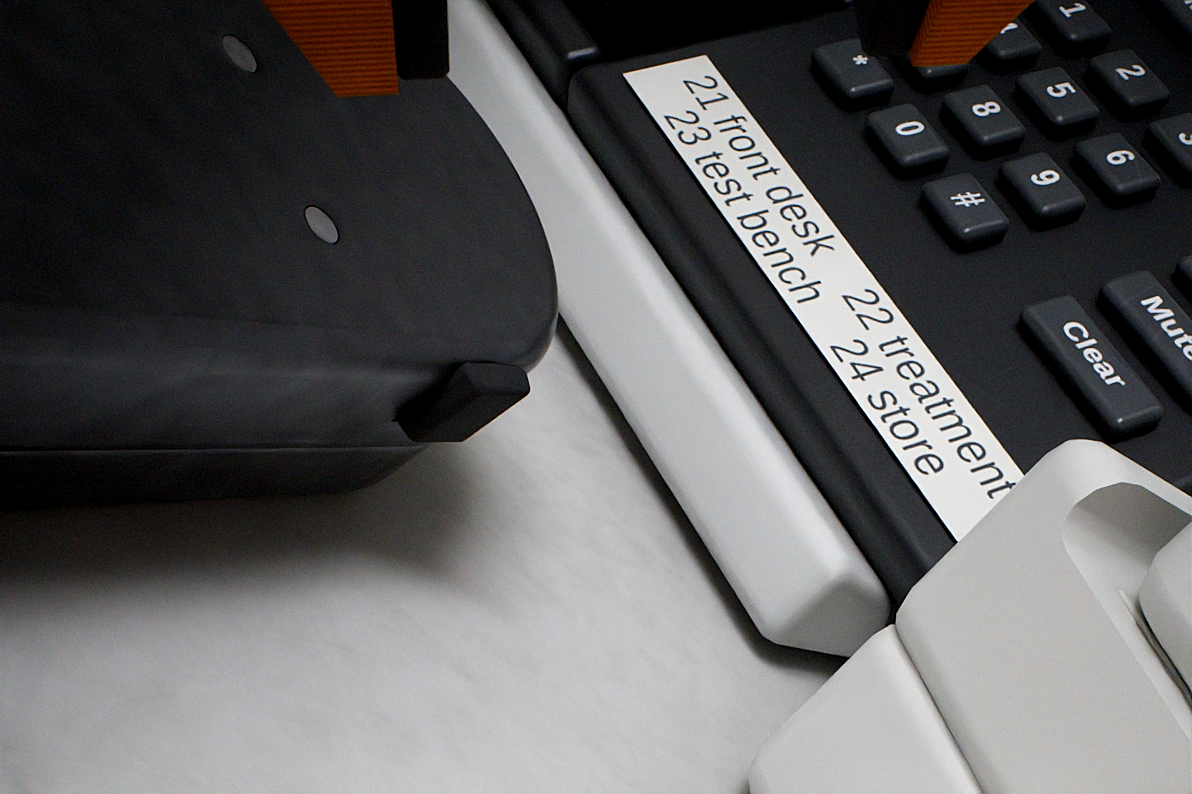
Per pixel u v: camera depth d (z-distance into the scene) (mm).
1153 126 305
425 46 60
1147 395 267
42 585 160
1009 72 315
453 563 214
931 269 284
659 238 290
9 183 137
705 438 261
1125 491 188
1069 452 190
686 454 263
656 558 255
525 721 201
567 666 216
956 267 285
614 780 206
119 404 151
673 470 264
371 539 205
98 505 174
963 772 192
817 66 306
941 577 199
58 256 138
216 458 174
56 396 143
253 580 183
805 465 270
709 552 270
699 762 223
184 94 161
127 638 163
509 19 318
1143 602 185
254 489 188
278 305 159
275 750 167
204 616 174
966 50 65
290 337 159
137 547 174
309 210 170
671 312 270
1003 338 277
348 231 174
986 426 265
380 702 184
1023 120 308
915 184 295
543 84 314
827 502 267
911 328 274
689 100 299
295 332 160
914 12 62
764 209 286
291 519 196
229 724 165
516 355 192
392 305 175
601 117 297
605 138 297
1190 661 177
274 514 194
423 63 61
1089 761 178
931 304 279
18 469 154
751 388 279
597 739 209
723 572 258
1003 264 286
